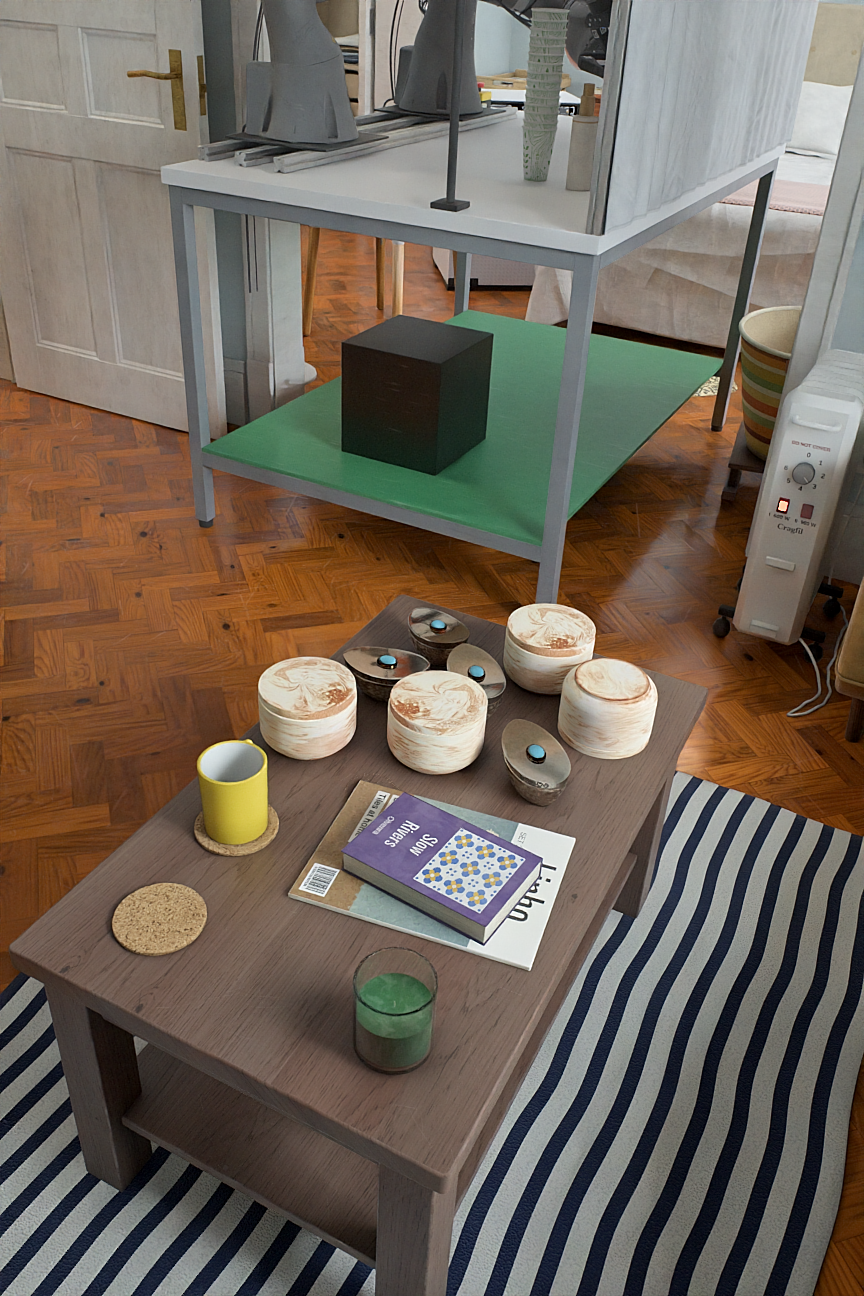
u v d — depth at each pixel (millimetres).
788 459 2145
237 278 3222
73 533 2803
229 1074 1030
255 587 2613
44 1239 1293
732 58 2384
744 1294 1270
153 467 3167
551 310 4378
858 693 2088
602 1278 1283
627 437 2912
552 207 2196
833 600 2588
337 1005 1085
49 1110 1433
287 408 2981
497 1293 1264
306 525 2899
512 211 2145
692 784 2046
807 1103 1485
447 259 4861
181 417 3364
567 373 2160
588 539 2902
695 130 2300
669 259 4173
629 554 2841
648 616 2580
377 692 1497
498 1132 1435
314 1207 1205
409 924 1170
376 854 1215
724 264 4087
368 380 2608
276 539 2825
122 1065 1255
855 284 2447
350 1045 1046
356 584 2646
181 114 2854
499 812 1336
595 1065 1528
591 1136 1436
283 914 1182
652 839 1668
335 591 2614
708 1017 1605
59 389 3556
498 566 2755
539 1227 1331
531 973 1129
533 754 1342
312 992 1097
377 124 2862
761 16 2497
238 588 2606
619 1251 1311
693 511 3077
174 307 3184
